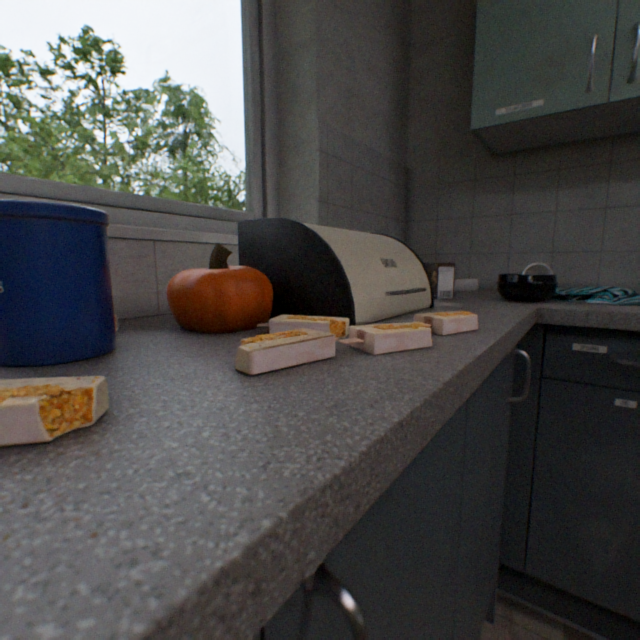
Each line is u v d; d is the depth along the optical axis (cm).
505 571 113.4
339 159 122.6
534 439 98.4
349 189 129.1
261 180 118.8
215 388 30.6
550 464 96.9
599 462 90.6
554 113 108.1
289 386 31.1
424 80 159.8
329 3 112.7
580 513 94.2
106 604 11.1
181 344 47.5
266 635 21.1
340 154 122.8
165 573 12.2
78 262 38.2
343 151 124.1
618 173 125.8
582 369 90.3
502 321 67.3
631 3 95.8
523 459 100.5
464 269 158.7
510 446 102.1
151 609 11.0
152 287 73.2
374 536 32.2
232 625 13.1
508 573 112.9
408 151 167.5
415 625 44.2
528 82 110.6
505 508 104.8
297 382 32.2
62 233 36.8
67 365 37.6
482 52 116.7
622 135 124.1
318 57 110.5
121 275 68.1
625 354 85.2
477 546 73.9
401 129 160.7
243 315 55.4
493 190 148.6
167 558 12.9
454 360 39.7
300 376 33.9
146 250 71.6
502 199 147.1
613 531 90.6
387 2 141.5
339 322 52.1
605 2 98.6
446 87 155.0
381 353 42.2
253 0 110.1
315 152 113.6
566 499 95.7
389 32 144.8
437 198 161.7
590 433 90.9
